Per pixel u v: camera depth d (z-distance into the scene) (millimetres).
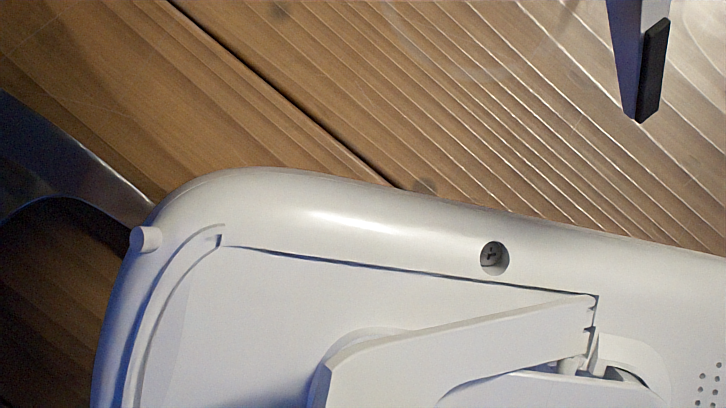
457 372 251
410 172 491
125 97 482
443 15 494
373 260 270
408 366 239
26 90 479
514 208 495
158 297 265
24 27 479
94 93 481
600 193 498
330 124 489
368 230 270
